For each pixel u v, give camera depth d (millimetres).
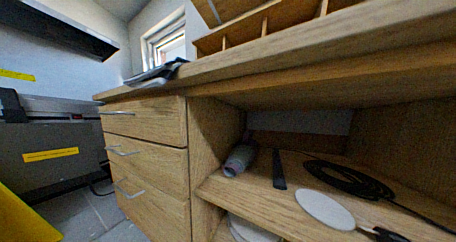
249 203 196
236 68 114
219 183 255
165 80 138
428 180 227
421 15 55
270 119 620
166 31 995
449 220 170
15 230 324
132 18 1124
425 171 233
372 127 363
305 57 92
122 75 1202
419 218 172
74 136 474
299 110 544
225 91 148
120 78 1189
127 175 335
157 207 265
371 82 146
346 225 153
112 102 355
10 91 352
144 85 155
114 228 446
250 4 558
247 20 441
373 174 316
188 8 776
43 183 418
